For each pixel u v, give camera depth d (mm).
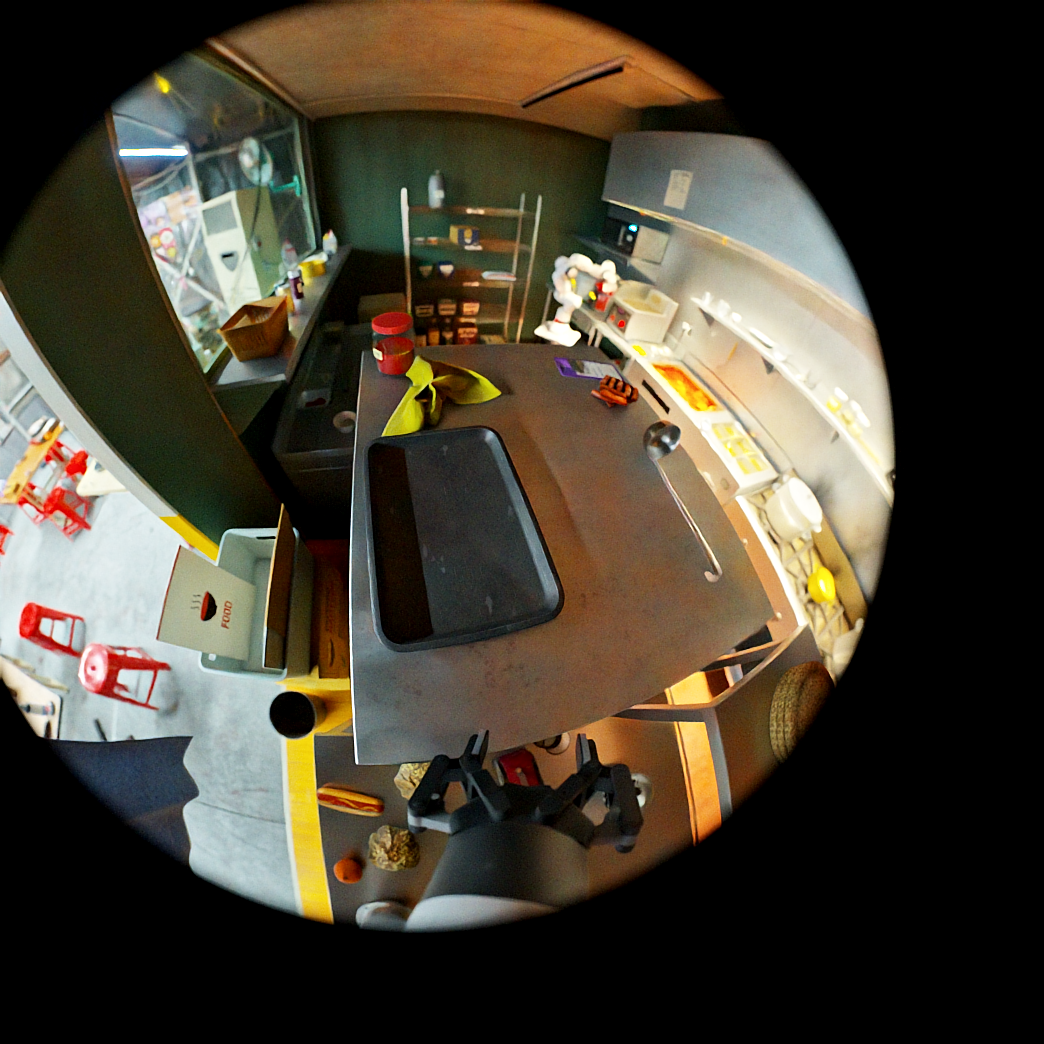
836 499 691
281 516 606
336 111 1380
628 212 1937
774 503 929
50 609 1007
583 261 1744
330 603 883
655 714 273
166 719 1005
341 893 214
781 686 149
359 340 1846
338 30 403
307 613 737
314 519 1645
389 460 498
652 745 400
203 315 1888
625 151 1020
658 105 642
